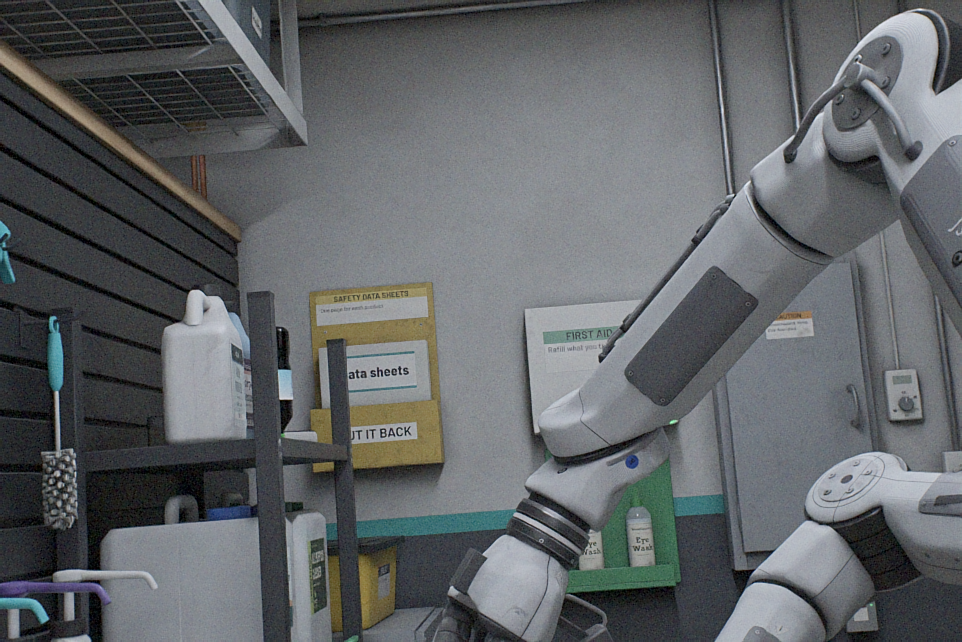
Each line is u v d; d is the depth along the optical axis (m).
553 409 1.014
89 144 2.265
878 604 3.115
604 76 3.318
